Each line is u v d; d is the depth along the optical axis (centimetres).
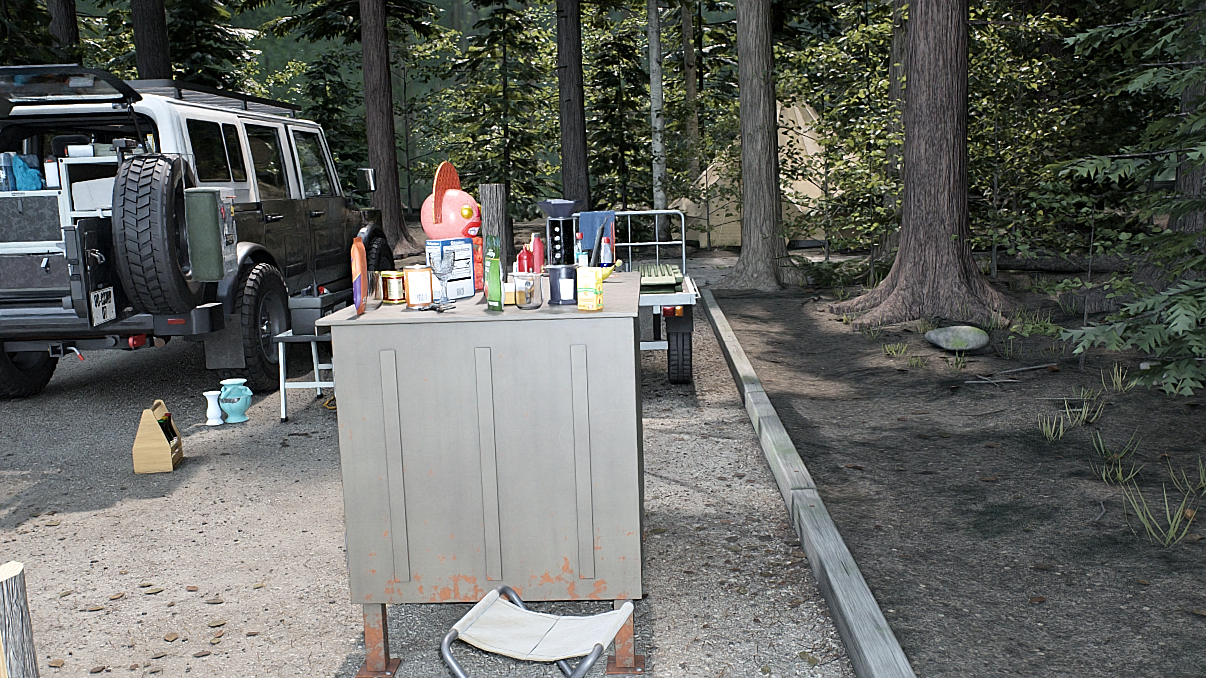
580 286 267.4
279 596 337.3
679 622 306.8
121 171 507.2
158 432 490.2
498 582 274.5
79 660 296.5
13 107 587.0
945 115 837.0
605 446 267.6
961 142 844.7
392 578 275.5
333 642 301.8
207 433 568.8
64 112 599.5
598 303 267.3
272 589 343.5
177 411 627.6
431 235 330.9
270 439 550.0
